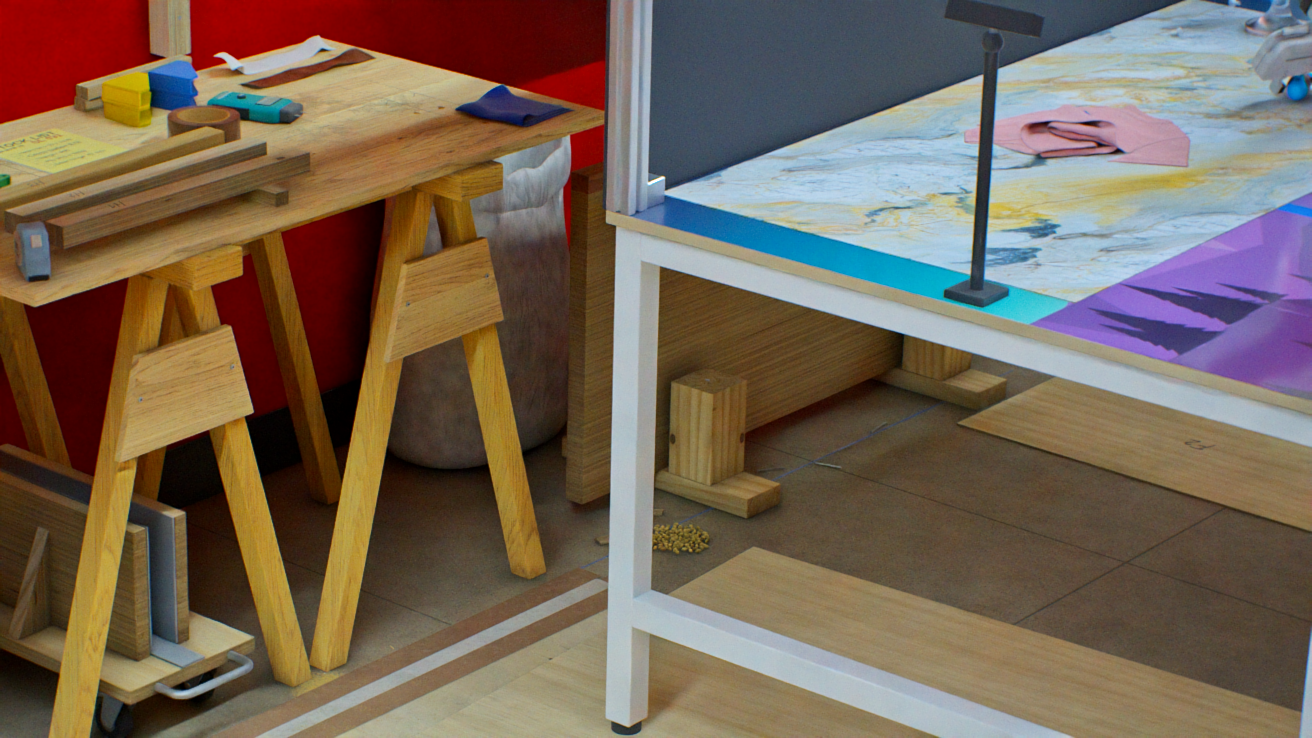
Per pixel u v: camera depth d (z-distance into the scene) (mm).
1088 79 5227
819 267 4403
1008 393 6175
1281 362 4107
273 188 4696
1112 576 5436
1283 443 5961
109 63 5254
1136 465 5857
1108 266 4417
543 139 5032
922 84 5139
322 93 5197
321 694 4997
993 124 4215
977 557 5496
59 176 4633
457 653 5133
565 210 6197
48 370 5325
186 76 5071
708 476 5652
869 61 5012
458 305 5059
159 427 4647
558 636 5195
